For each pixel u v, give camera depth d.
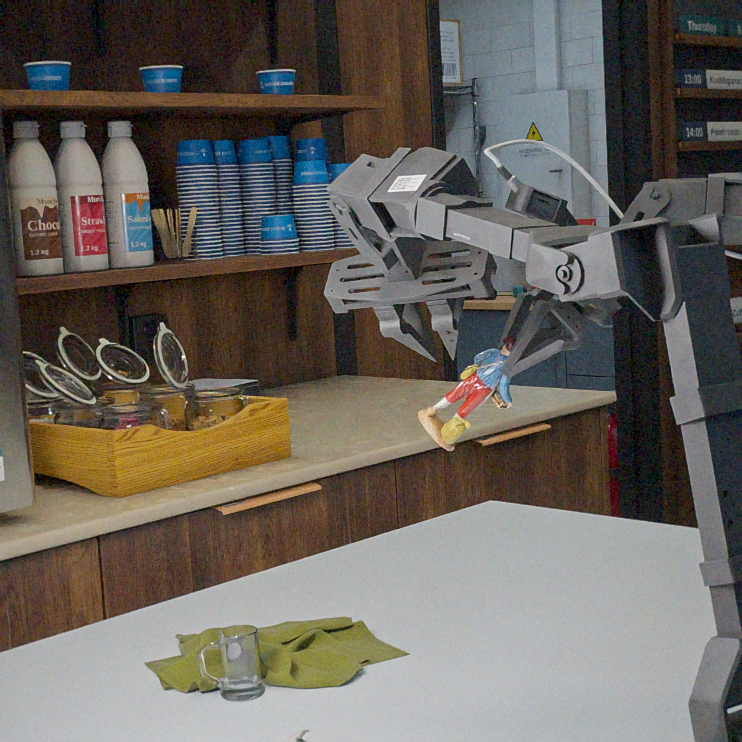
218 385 2.601
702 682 0.841
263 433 2.222
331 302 1.247
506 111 5.665
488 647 1.587
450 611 1.732
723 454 0.851
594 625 1.644
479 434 2.465
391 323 1.246
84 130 2.480
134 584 1.961
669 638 1.582
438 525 2.184
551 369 5.300
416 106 3.443
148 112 2.669
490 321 5.474
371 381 3.144
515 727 1.347
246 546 2.109
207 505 2.023
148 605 1.980
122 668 1.590
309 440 2.417
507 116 5.665
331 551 2.062
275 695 1.473
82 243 2.462
